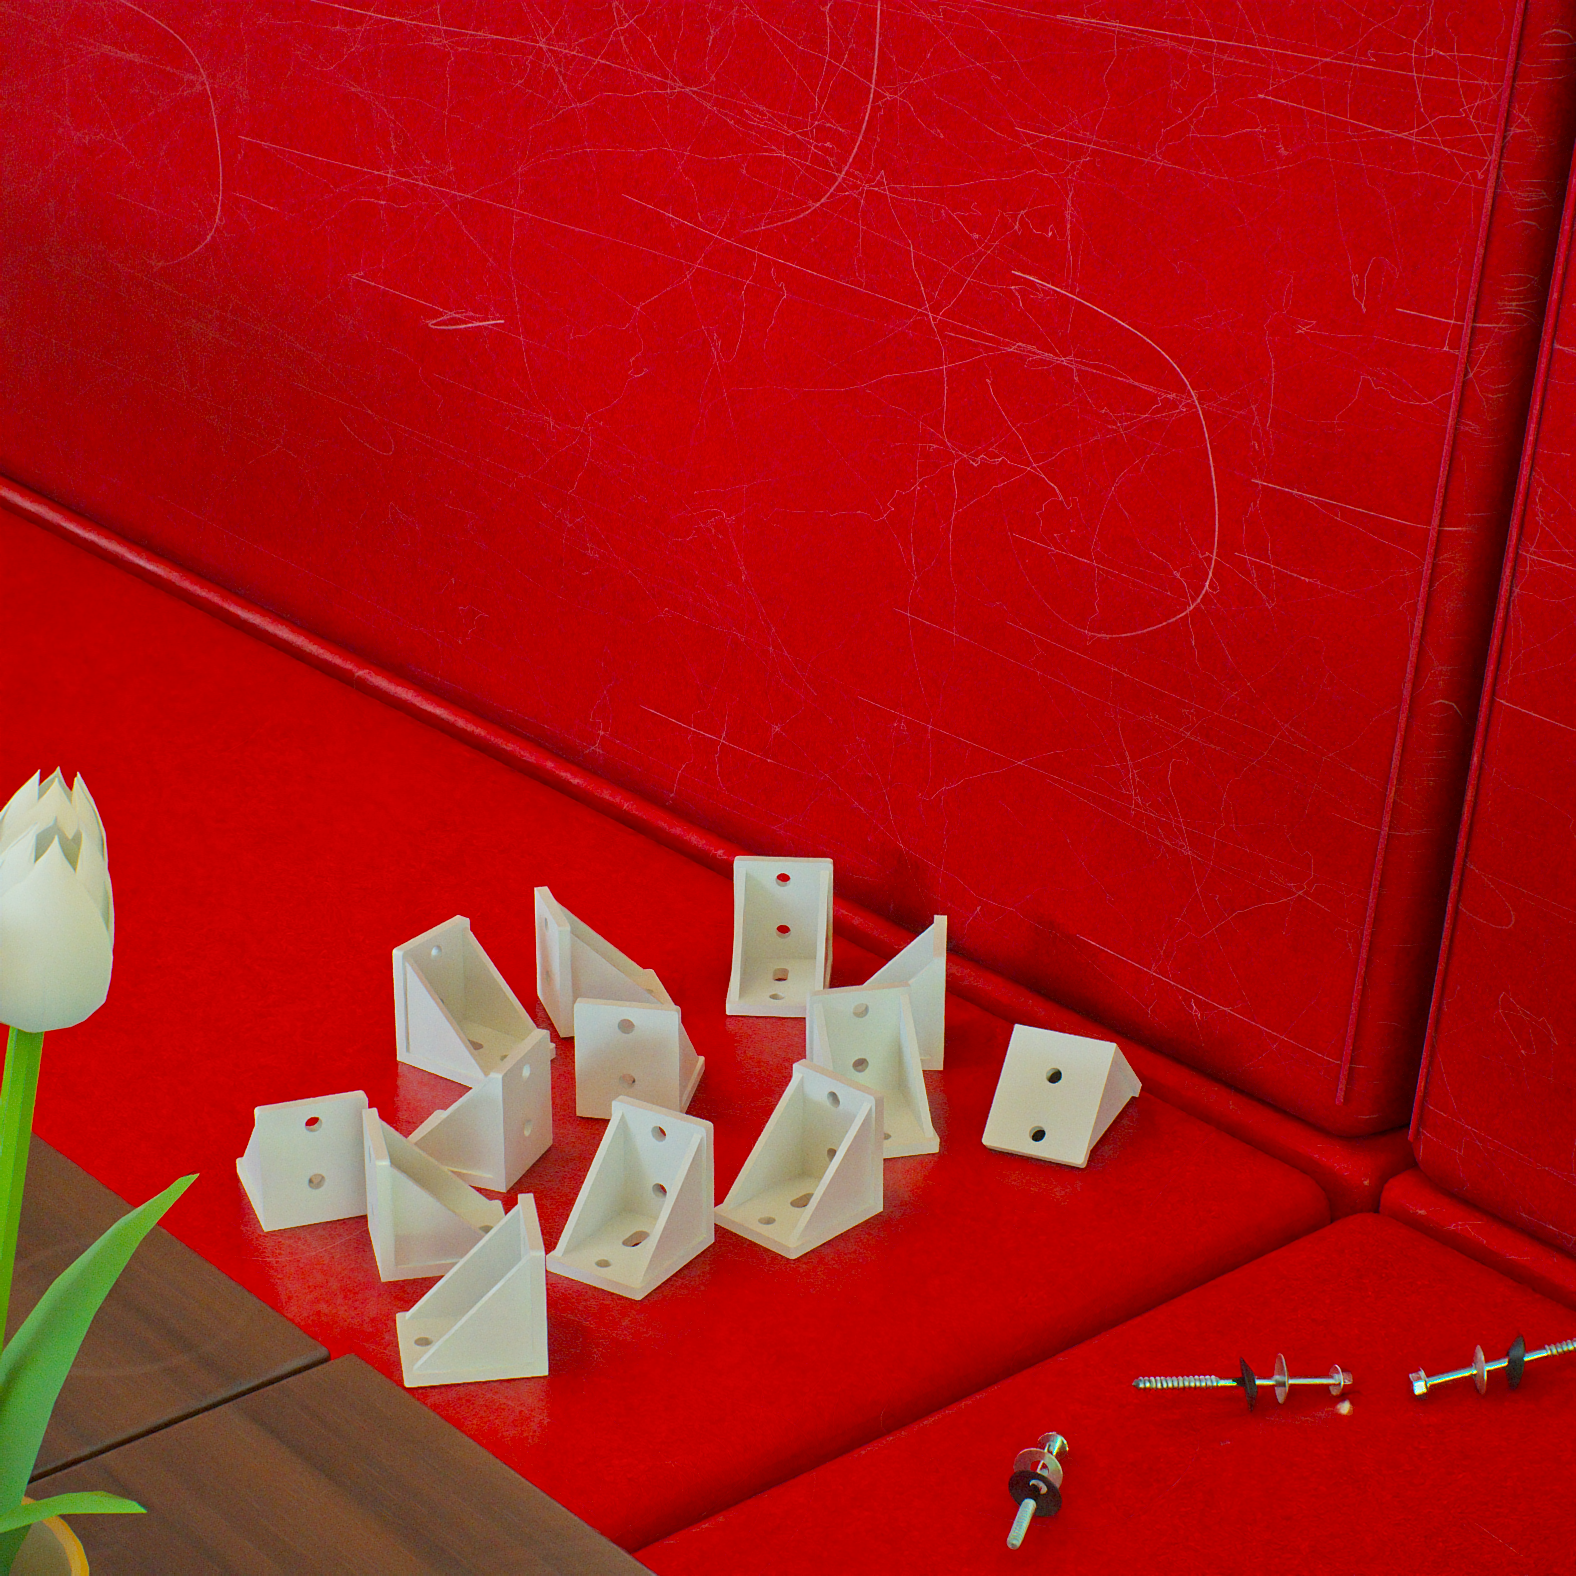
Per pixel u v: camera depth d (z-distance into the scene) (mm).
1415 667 1699
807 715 2015
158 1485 929
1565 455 1617
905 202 1904
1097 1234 1709
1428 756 1710
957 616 1915
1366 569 1710
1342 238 1695
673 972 1950
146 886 2041
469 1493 926
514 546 2193
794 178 1965
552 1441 1555
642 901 2026
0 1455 721
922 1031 1846
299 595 2375
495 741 2244
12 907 632
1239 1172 1761
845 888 2019
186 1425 954
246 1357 983
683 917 2009
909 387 1919
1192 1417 1574
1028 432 1859
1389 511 1695
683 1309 1649
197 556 2464
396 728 2249
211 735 2238
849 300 1945
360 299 2278
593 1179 1686
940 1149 1779
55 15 2509
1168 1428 1567
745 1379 1598
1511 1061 1682
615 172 2076
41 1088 1832
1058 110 1815
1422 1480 1532
